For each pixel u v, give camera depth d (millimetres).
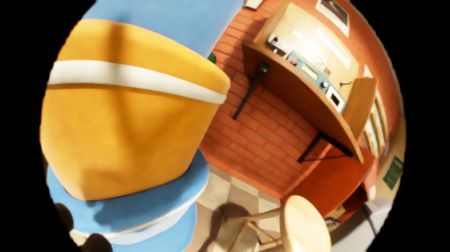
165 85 58
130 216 66
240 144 795
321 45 376
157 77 50
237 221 433
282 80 332
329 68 423
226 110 732
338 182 401
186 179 159
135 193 92
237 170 875
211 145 850
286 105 628
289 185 819
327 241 108
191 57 60
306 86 237
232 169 881
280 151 739
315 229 160
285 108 636
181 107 81
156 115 68
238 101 693
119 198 72
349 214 458
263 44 467
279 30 435
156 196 108
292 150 713
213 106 115
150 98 57
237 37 539
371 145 368
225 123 764
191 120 100
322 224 182
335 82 442
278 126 689
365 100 249
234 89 672
